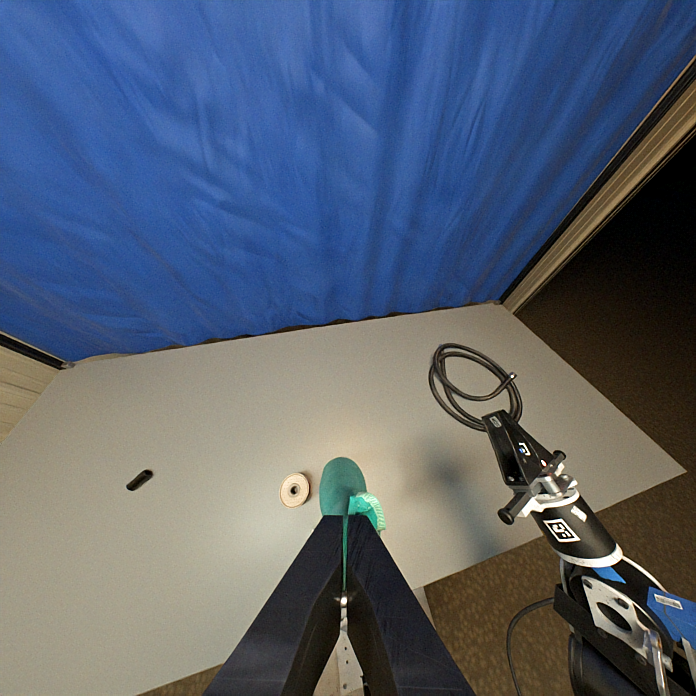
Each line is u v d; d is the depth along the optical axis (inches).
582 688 6.45
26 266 14.93
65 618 11.62
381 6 9.77
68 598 12.12
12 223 13.08
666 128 29.72
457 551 14.08
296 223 17.62
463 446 18.72
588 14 11.46
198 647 11.17
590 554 6.67
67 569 12.91
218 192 14.49
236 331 26.39
